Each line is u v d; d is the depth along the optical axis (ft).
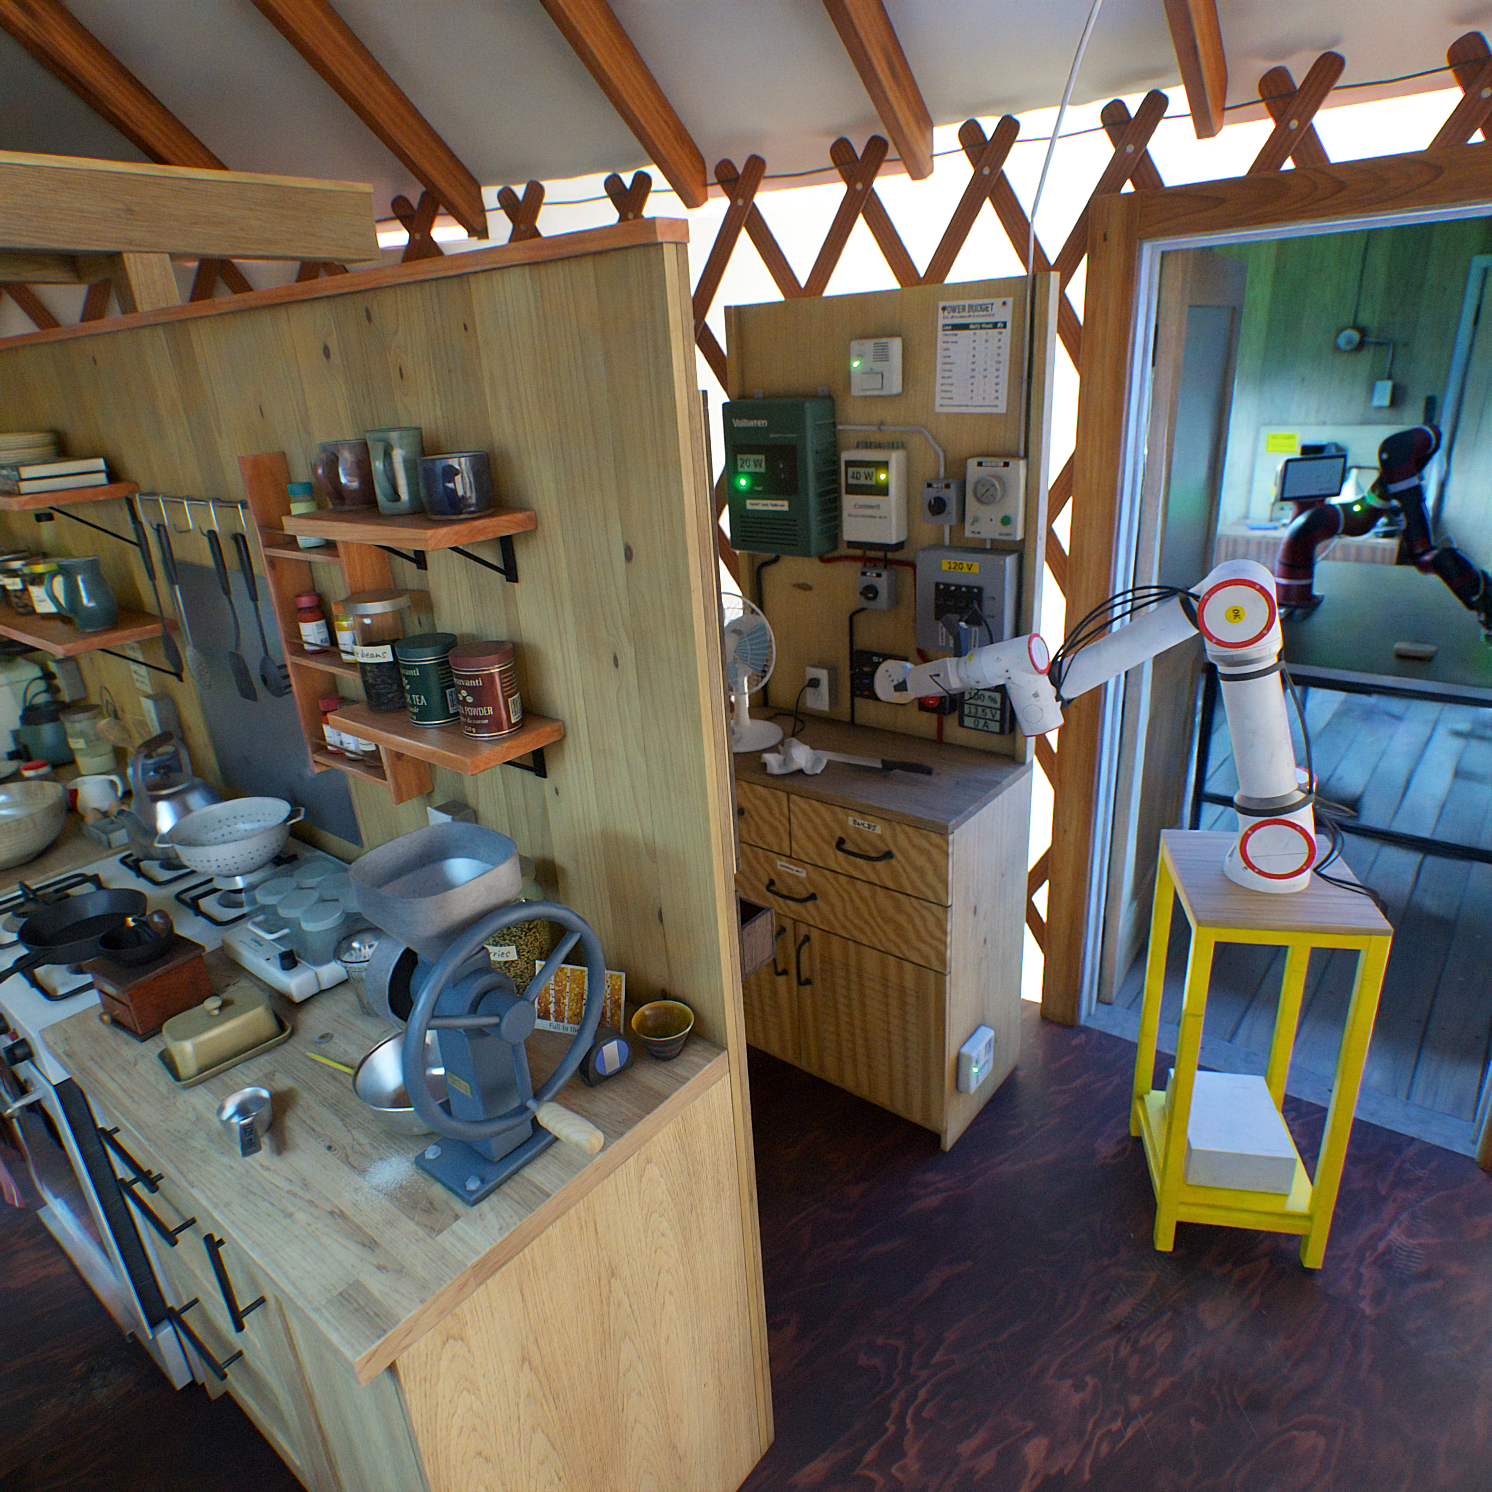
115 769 8.751
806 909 7.949
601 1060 4.499
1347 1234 6.996
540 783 4.995
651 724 4.310
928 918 7.178
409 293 4.395
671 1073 4.586
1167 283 7.206
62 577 7.168
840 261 8.033
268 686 6.071
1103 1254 6.965
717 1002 4.659
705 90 7.181
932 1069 7.644
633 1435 4.729
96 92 6.835
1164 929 7.156
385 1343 3.424
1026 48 6.408
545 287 3.864
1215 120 6.345
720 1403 5.321
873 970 7.699
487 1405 3.889
